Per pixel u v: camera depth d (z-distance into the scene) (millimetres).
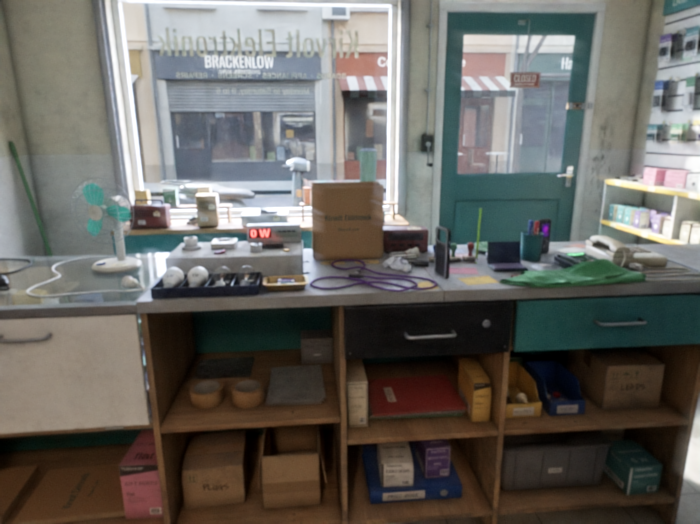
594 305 1472
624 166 3689
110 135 3224
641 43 3476
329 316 1973
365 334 1427
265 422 1494
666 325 1512
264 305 1381
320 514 1644
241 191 5118
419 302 1422
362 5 3356
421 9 3286
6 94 3062
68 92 3214
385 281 1509
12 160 3099
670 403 1719
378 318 1418
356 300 1402
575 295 1463
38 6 3079
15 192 3119
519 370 1806
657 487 1736
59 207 3387
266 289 1440
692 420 1638
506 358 1517
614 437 1912
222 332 1948
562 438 2020
